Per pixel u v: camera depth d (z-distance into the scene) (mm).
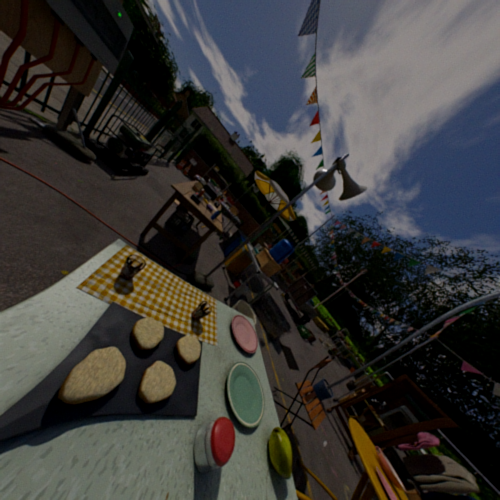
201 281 1692
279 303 4301
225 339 469
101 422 154
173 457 178
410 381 1693
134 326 250
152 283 383
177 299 421
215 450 183
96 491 135
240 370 405
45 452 130
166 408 207
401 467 2342
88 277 250
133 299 307
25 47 883
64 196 939
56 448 133
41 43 901
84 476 135
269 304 2448
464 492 1484
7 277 530
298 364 2405
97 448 144
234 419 286
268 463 266
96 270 273
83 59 1019
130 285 323
